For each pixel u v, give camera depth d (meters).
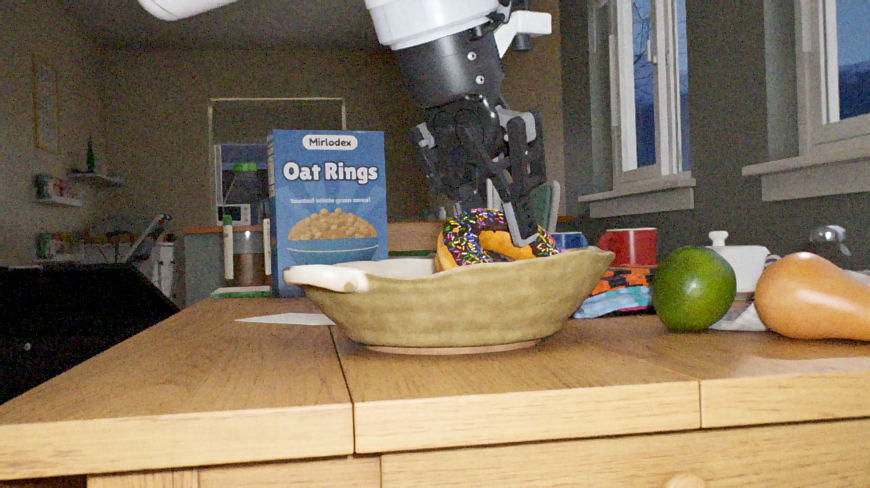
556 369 0.528
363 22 5.895
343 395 0.462
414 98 0.611
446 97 0.592
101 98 6.297
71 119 5.451
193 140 6.523
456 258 0.601
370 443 0.441
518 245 0.632
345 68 6.713
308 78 6.666
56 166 5.081
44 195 4.662
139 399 0.472
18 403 0.472
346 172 1.418
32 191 4.595
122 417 0.423
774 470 0.528
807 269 0.605
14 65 4.392
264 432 0.432
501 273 0.563
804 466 0.531
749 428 0.525
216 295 1.444
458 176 0.658
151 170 6.472
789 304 0.604
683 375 0.494
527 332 0.609
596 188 2.908
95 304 2.881
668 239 2.323
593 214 2.882
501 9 0.611
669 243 2.318
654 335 0.689
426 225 2.222
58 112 5.101
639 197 2.484
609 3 2.889
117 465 0.421
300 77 6.656
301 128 6.686
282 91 6.633
